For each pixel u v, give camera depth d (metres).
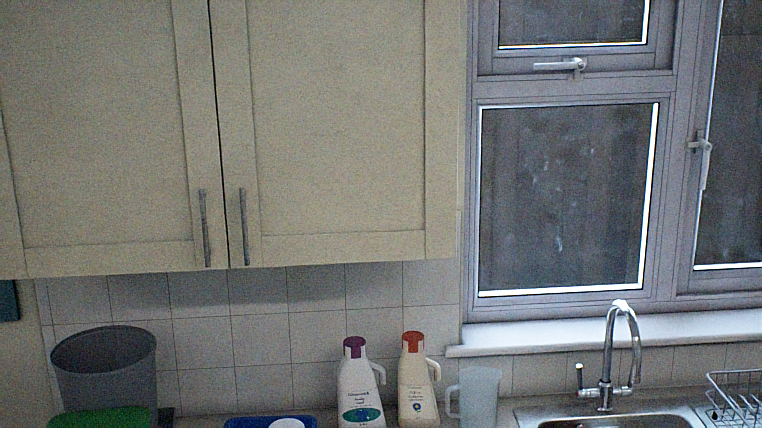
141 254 1.957
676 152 2.449
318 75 1.863
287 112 1.884
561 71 2.368
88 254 1.947
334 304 2.378
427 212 1.978
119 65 1.823
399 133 1.919
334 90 1.876
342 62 1.857
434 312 2.410
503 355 2.472
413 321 2.414
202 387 2.430
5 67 1.805
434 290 2.388
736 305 2.627
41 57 1.805
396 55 1.862
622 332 2.501
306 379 2.448
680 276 2.603
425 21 1.836
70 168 1.886
